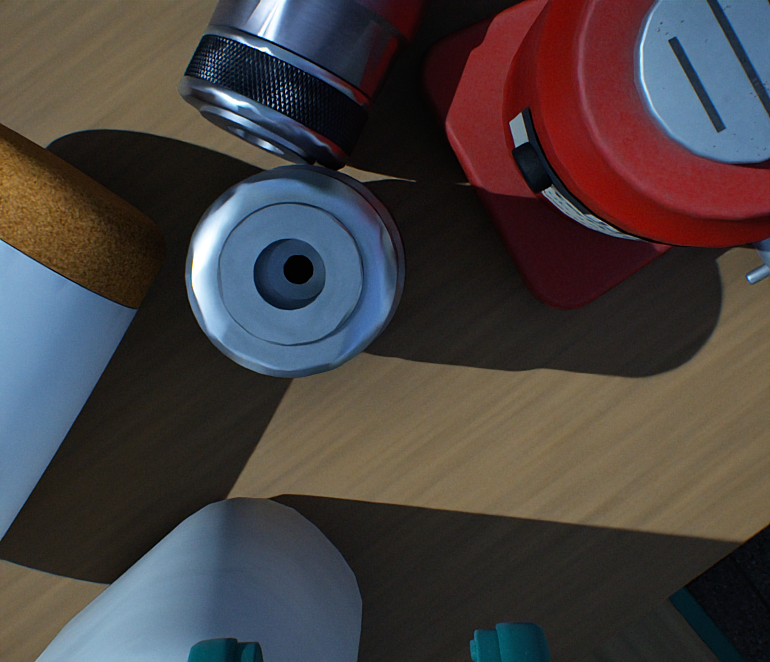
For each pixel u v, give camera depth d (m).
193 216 0.530
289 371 0.427
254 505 0.510
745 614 1.309
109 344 0.485
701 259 0.529
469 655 0.540
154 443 0.536
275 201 0.424
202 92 0.473
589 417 0.534
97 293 0.471
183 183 0.530
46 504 0.538
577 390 0.533
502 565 0.538
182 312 0.533
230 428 0.536
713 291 0.530
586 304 0.512
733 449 0.534
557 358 0.532
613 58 0.341
